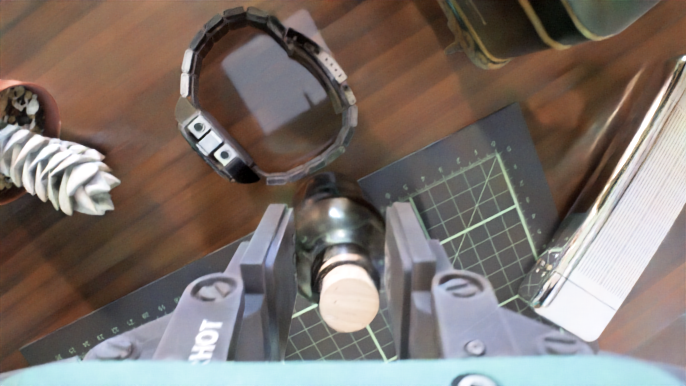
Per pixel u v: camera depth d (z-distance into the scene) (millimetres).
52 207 188
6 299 195
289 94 189
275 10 181
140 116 184
